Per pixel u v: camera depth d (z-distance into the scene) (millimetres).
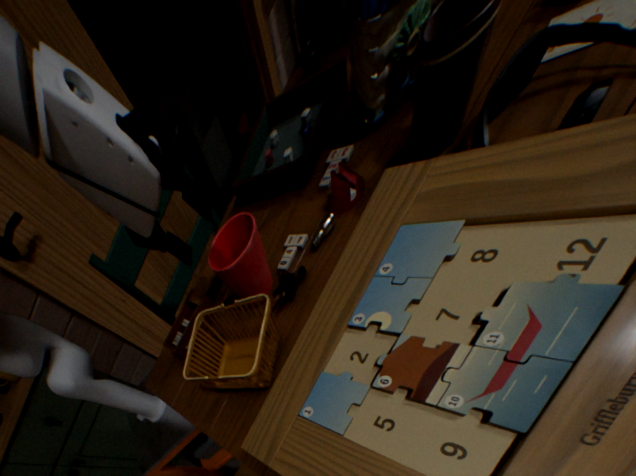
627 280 157
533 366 170
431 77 228
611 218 167
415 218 236
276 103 424
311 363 270
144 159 213
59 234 746
